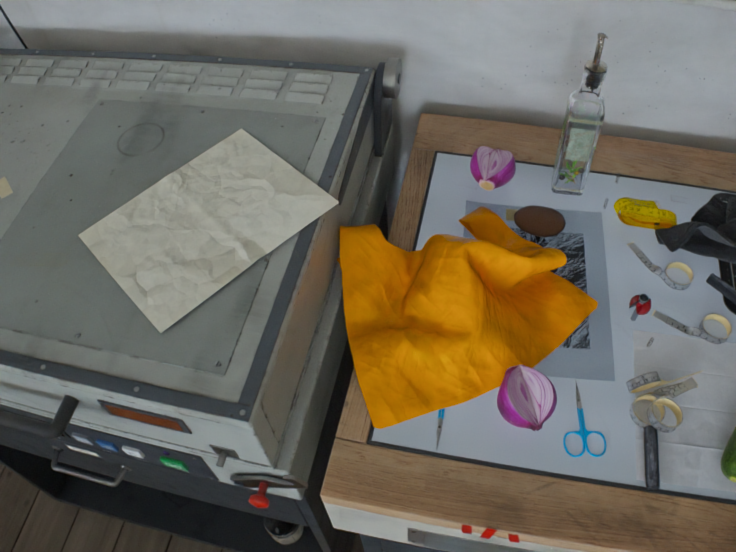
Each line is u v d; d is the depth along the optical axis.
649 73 1.003
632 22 0.939
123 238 0.810
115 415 0.730
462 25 1.018
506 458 0.744
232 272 0.765
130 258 0.789
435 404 0.786
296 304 0.754
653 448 0.720
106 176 0.885
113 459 1.013
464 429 0.769
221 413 0.658
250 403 0.663
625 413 0.766
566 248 0.924
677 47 0.952
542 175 1.015
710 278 0.858
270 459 0.736
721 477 0.707
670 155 1.028
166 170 0.883
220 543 1.476
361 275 0.877
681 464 0.721
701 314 0.843
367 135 1.009
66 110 0.989
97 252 0.799
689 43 0.941
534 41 1.010
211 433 0.700
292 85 0.978
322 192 0.836
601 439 0.749
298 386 0.818
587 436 0.749
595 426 0.759
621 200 0.939
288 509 0.993
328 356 0.882
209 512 1.523
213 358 0.698
